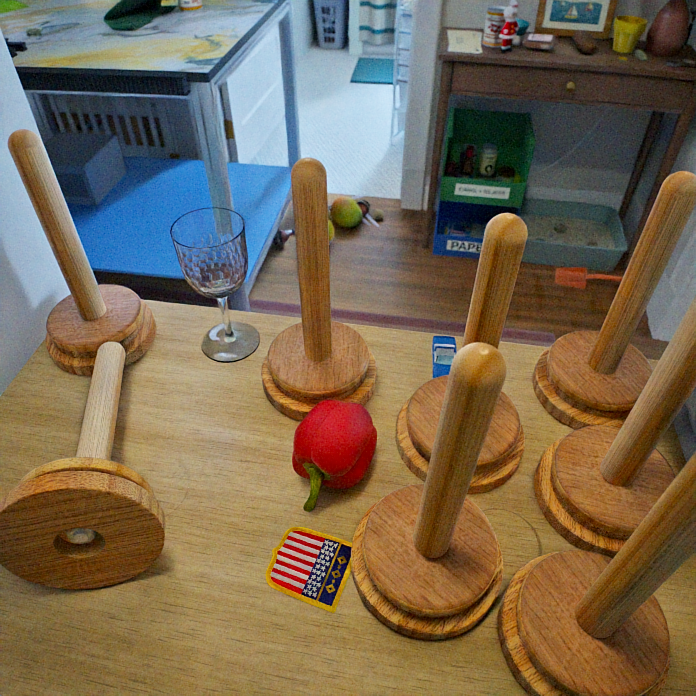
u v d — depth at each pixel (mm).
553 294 2157
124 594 473
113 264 1913
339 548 500
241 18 1639
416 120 2306
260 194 2235
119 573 468
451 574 442
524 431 593
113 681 425
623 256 2333
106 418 533
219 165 1497
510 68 1821
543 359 641
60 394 631
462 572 443
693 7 1862
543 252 2240
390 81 3700
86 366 640
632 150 2245
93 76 1332
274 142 3092
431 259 2317
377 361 666
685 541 295
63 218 567
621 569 346
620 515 476
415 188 2515
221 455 573
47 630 451
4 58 573
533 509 528
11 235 620
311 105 3457
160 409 616
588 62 1763
